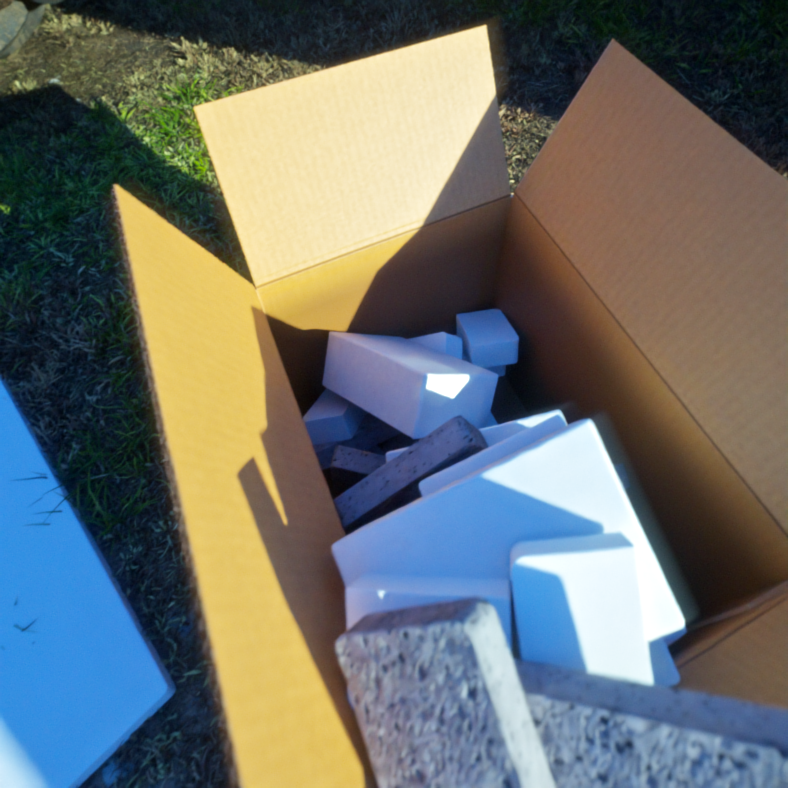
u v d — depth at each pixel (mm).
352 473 480
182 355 277
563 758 188
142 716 457
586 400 484
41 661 477
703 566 404
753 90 947
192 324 304
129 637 486
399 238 463
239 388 311
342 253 448
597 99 412
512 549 240
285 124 403
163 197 828
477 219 489
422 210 461
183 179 844
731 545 368
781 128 881
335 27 1054
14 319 677
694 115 356
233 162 398
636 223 390
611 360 428
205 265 366
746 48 982
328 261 447
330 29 1074
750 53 995
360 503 356
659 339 379
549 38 1043
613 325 410
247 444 284
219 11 1114
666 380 375
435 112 439
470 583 241
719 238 345
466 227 491
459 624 181
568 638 212
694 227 358
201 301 331
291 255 434
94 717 454
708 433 354
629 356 404
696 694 179
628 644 208
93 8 1135
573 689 191
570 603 212
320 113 409
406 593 231
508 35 1041
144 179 832
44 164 862
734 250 339
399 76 421
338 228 440
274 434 317
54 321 680
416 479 346
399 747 204
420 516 258
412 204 456
